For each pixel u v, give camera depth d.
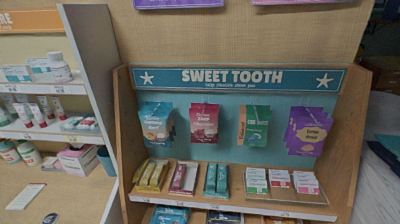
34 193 0.793
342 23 0.582
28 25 0.681
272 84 0.669
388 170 0.558
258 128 0.686
